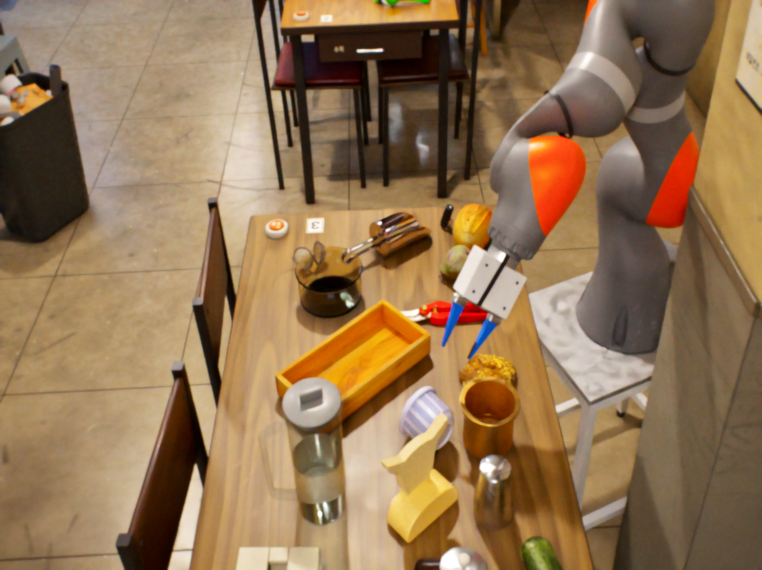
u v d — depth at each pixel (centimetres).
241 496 147.4
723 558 154.2
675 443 157.5
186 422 153.8
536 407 160.9
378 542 139.3
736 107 126.2
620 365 193.3
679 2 143.8
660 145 167.3
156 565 136.3
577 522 140.9
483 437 147.9
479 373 163.0
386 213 212.7
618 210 183.9
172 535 145.0
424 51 350.6
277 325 181.6
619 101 143.5
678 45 148.7
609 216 186.7
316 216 212.8
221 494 147.9
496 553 137.0
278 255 200.8
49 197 333.8
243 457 154.1
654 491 170.9
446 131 335.7
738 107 125.5
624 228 187.2
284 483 149.2
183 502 151.8
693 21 144.8
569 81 144.6
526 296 186.1
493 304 148.8
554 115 147.0
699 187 141.8
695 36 146.9
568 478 147.9
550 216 142.4
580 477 199.5
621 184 179.2
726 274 131.5
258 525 142.7
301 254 193.1
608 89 142.4
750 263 123.5
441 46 315.9
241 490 148.4
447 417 149.2
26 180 321.5
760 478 142.1
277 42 362.2
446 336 148.9
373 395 163.4
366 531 141.0
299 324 181.6
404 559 136.7
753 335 124.1
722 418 135.2
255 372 170.8
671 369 158.1
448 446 154.4
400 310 183.9
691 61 152.6
